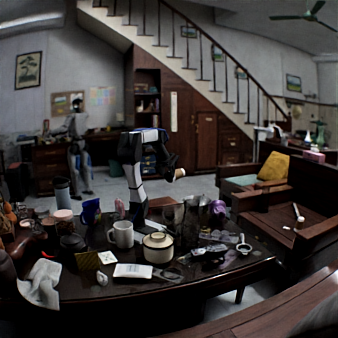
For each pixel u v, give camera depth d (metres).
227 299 1.380
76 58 3.876
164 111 3.746
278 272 1.587
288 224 1.536
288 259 1.261
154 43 4.247
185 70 3.677
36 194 3.285
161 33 4.228
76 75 3.968
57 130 2.748
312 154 1.693
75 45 3.795
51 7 2.931
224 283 0.890
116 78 4.219
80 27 3.715
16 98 3.677
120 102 4.361
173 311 0.959
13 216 1.007
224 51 3.810
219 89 4.902
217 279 0.848
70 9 3.523
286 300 0.838
